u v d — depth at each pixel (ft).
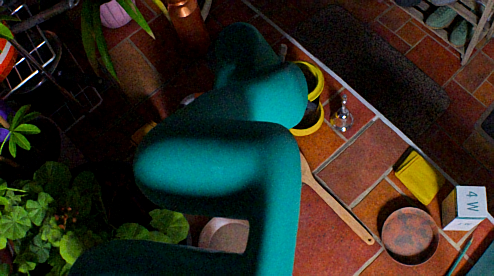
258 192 0.995
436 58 5.708
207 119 1.157
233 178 1.032
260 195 0.986
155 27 3.933
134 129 3.442
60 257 2.030
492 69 5.503
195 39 3.460
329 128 3.206
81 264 0.968
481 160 4.942
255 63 1.988
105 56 3.341
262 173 1.006
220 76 1.951
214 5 3.954
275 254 0.919
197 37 3.452
